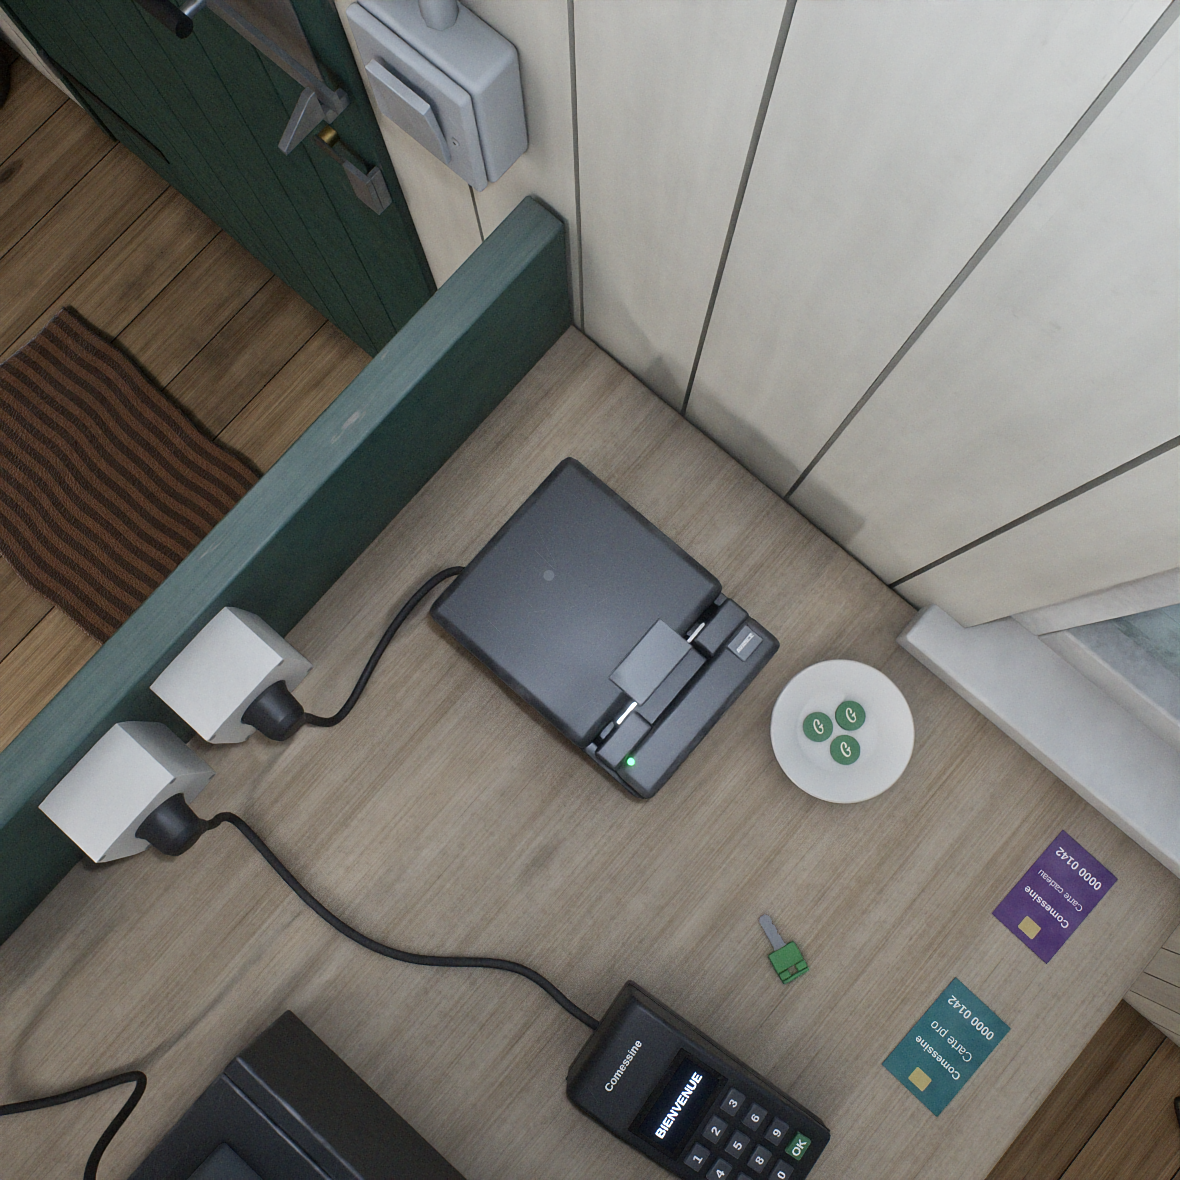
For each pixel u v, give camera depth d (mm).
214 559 619
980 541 612
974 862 749
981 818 754
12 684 1696
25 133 1844
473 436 800
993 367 446
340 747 765
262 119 982
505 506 792
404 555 787
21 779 601
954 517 601
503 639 636
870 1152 720
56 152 1838
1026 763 759
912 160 375
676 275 604
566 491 650
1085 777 726
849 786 741
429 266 998
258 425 1759
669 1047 677
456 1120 726
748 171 470
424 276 1008
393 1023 736
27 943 746
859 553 775
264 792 761
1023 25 295
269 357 1777
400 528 790
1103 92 308
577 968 740
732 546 786
